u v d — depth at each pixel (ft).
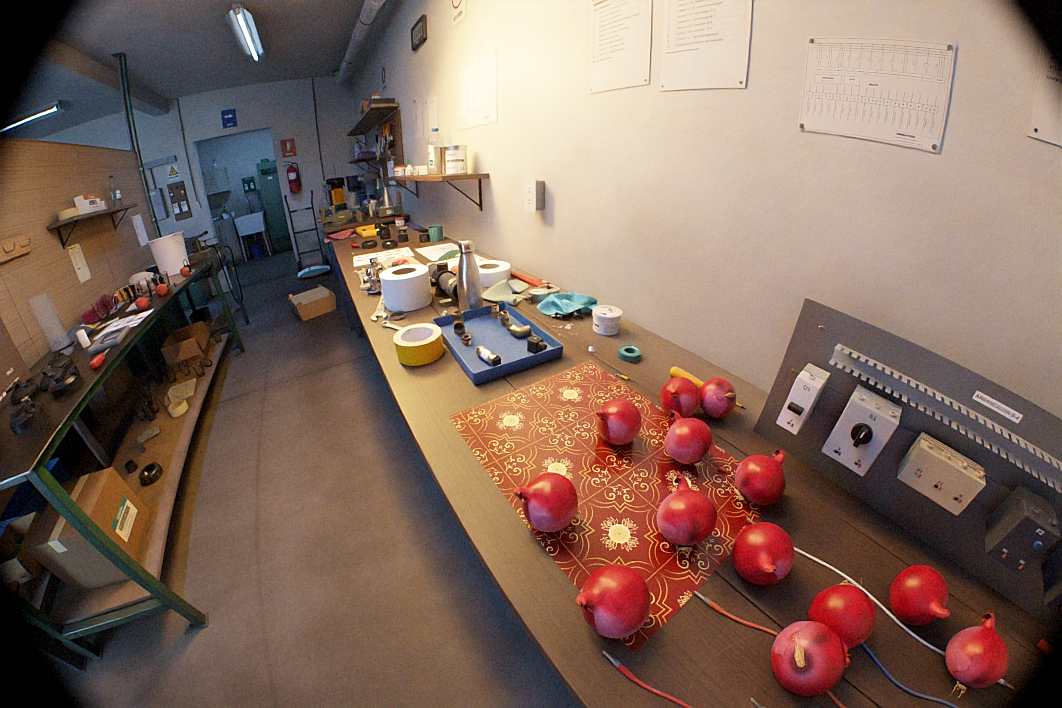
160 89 6.778
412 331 2.597
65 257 2.975
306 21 6.236
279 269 15.340
